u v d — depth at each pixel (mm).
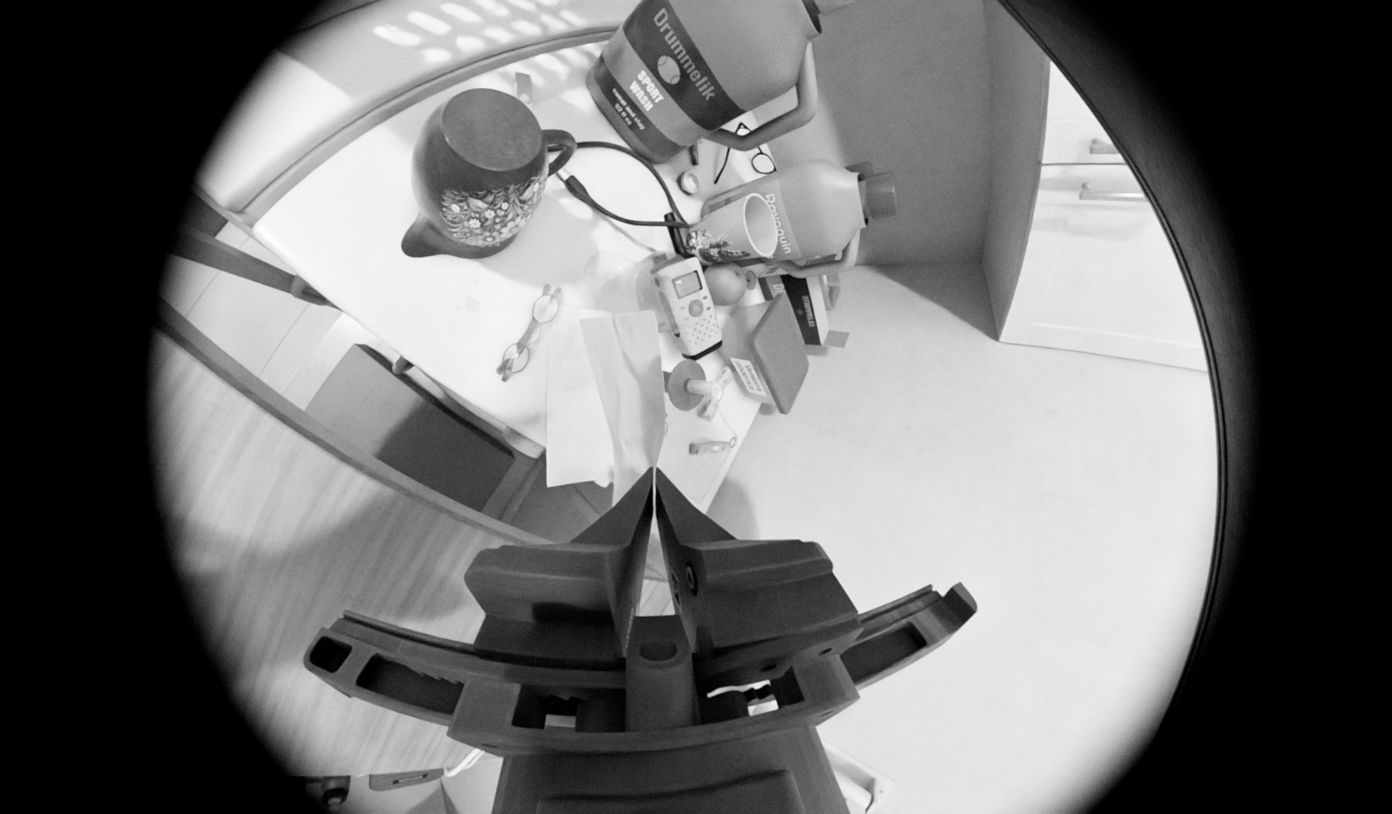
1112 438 197
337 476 106
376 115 89
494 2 92
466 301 187
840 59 306
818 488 466
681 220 322
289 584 69
